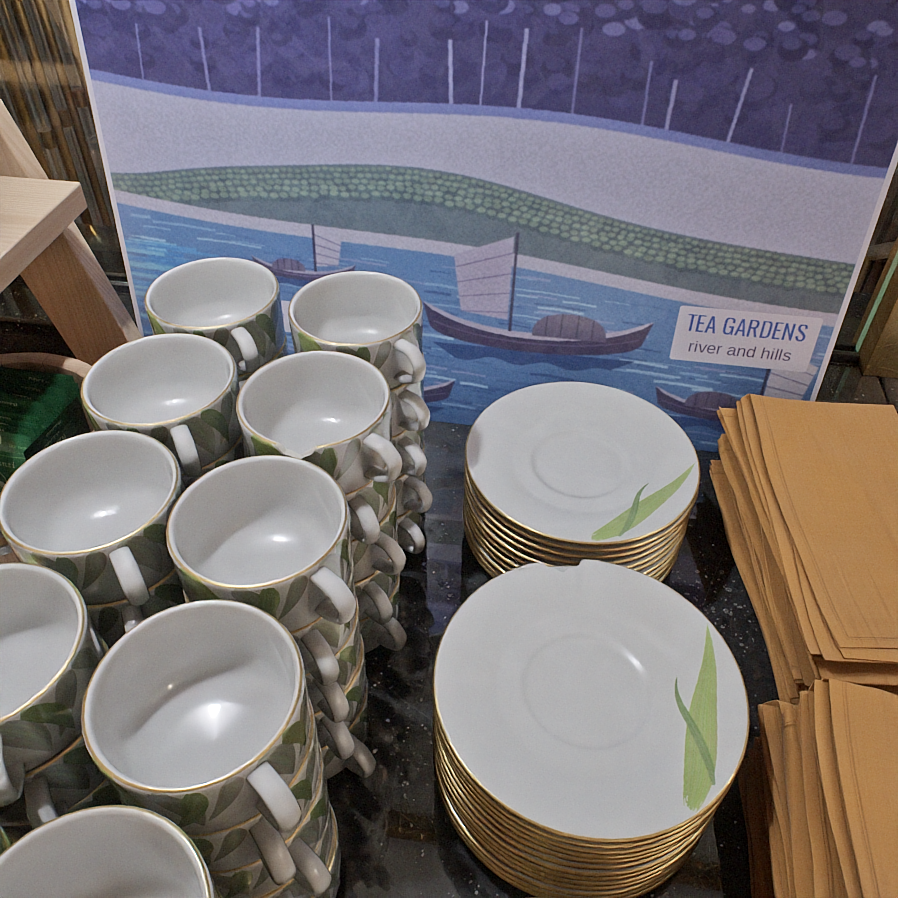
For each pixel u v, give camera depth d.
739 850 0.495
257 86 0.624
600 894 0.446
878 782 0.426
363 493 0.469
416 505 0.604
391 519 0.513
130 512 0.452
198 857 0.281
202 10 0.599
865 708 0.450
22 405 0.597
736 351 0.690
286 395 0.499
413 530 0.612
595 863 0.415
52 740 0.341
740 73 0.571
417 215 0.664
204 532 0.423
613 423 0.648
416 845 0.495
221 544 0.431
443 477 0.723
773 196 0.614
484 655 0.473
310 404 0.509
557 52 0.580
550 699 0.459
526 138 0.617
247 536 0.439
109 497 0.455
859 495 0.598
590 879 0.430
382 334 0.574
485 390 0.749
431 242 0.675
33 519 0.425
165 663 0.366
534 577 0.510
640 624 0.491
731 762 0.422
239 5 0.594
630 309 0.683
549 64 0.585
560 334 0.706
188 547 0.407
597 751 0.435
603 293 0.678
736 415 0.672
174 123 0.650
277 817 0.300
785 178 0.606
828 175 0.600
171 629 0.359
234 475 0.425
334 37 0.596
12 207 0.587
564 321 0.698
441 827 0.503
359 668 0.475
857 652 0.497
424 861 0.488
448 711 0.442
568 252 0.663
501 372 0.736
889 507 0.591
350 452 0.441
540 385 0.670
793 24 0.549
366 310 0.574
